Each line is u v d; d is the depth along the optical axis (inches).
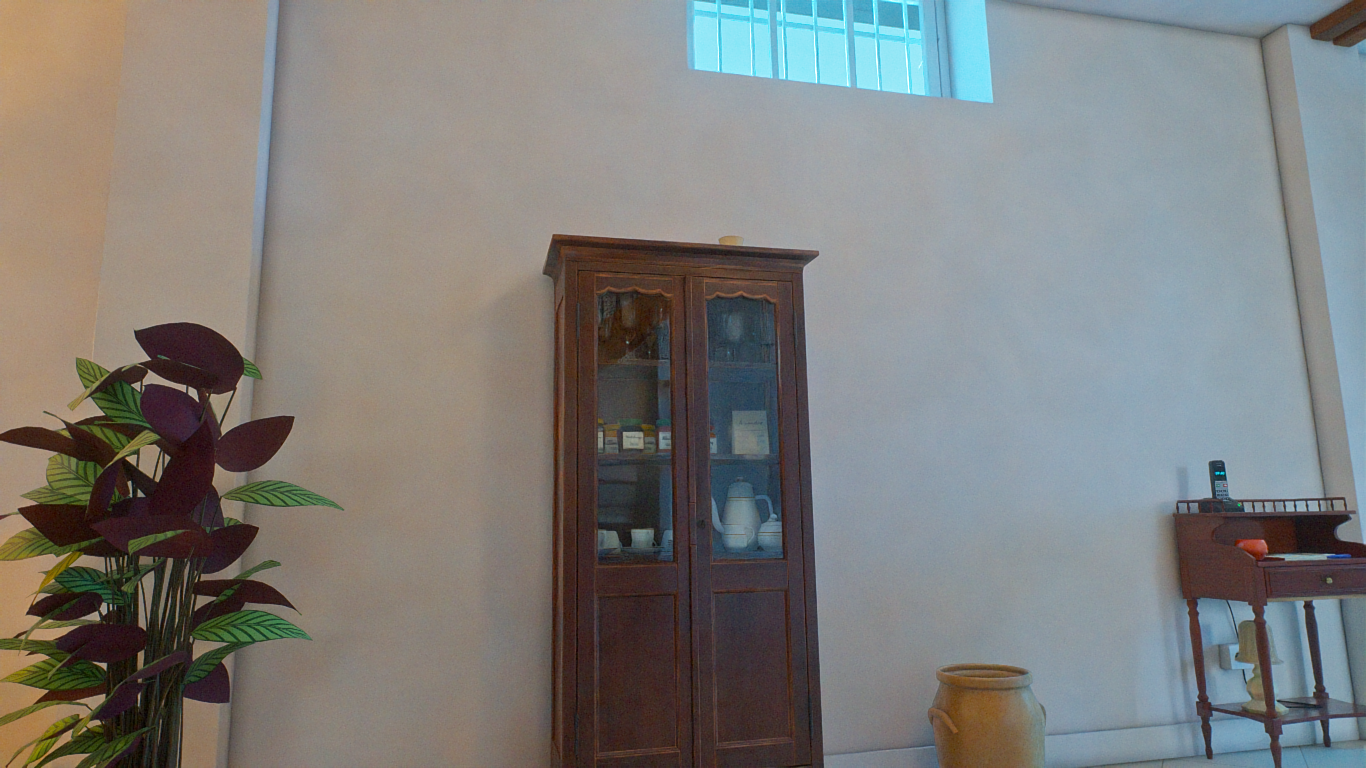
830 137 116.05
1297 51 133.51
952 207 118.90
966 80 130.39
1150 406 121.36
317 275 96.88
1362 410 124.59
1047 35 128.02
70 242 91.32
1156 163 128.98
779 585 90.85
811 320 110.81
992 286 118.33
